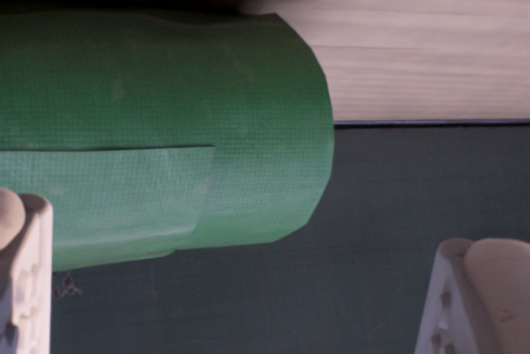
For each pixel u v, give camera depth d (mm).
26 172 411
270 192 472
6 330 81
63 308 588
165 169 438
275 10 530
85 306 594
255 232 496
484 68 661
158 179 438
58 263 462
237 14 506
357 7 544
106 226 443
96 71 423
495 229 732
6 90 406
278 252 656
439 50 619
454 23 586
